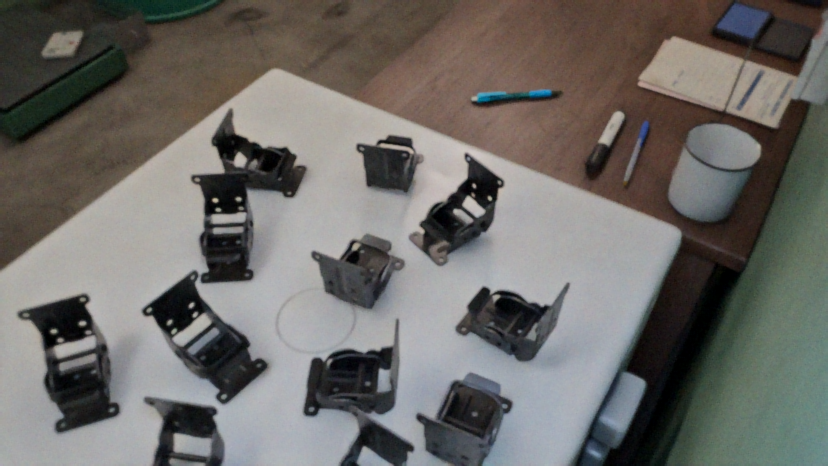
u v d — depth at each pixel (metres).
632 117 0.994
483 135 0.969
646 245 0.680
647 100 1.021
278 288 0.647
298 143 0.791
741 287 0.737
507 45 1.126
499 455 0.533
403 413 0.558
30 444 0.541
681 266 0.885
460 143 0.789
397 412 0.559
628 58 1.097
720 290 1.108
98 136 2.133
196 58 2.424
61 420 0.553
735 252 0.816
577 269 0.659
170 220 0.709
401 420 0.554
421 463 0.529
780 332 0.363
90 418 0.554
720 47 1.118
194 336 0.585
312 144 0.789
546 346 0.600
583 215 0.708
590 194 0.731
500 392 0.541
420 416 0.478
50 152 2.083
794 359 0.296
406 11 2.630
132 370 0.587
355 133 0.802
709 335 0.881
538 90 1.040
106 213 0.716
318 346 0.602
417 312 0.626
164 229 0.700
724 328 0.710
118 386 0.577
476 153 0.776
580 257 0.670
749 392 0.372
